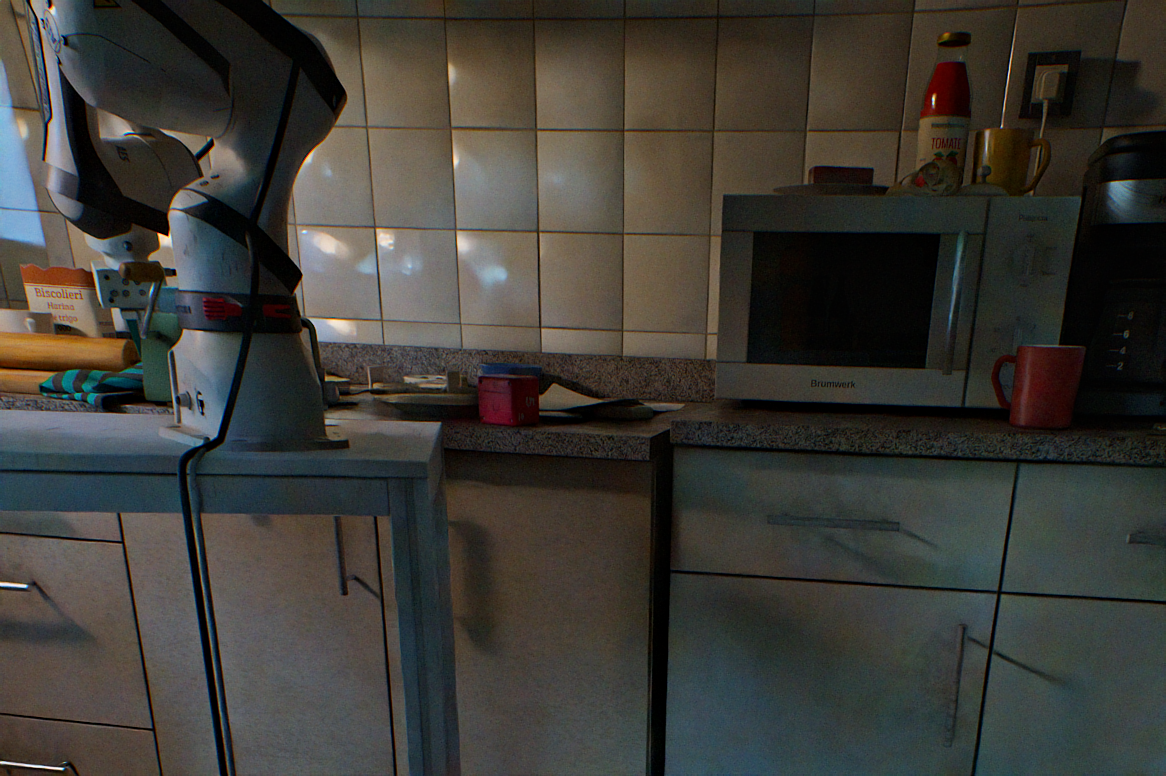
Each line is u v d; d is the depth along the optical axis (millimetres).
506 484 1540
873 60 1783
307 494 1105
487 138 1934
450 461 1544
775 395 1604
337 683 1705
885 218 1498
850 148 1831
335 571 1638
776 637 1552
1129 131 1752
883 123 1810
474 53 1892
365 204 2013
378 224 2021
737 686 1590
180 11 1064
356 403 1691
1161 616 1443
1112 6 1705
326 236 2046
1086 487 1405
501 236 1986
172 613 1717
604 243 1956
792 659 1559
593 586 1568
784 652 1558
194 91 1085
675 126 1870
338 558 1589
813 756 1605
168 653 1745
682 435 1460
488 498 1552
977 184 1559
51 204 2128
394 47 1914
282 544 1640
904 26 1760
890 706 1556
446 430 1500
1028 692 1511
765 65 1814
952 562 1469
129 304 1576
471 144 1942
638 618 1572
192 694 1763
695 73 1837
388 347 2076
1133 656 1468
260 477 1094
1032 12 1724
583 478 1515
